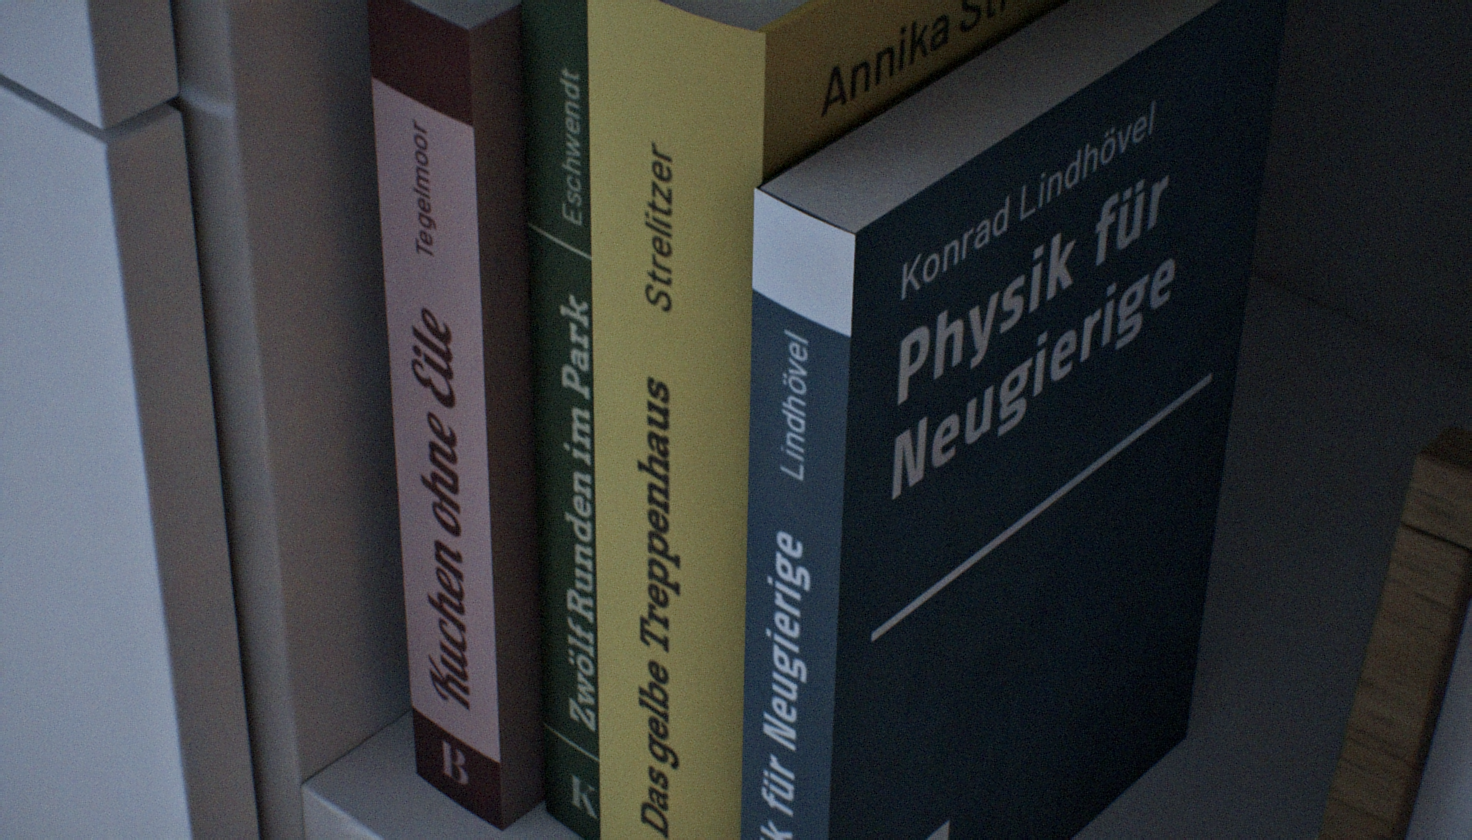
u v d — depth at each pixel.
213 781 0.641
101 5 0.528
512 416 0.578
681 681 0.561
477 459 0.580
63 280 0.575
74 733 0.660
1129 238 0.545
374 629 0.645
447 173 0.545
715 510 0.533
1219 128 0.555
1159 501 0.601
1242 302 0.593
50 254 0.574
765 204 0.484
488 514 0.586
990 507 0.546
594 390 0.545
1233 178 0.568
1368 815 0.556
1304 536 0.719
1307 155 0.779
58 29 0.536
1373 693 0.547
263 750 0.650
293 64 0.556
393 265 0.570
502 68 0.534
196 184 0.568
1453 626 0.536
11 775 0.692
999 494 0.547
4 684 0.673
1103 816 0.642
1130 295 0.555
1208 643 0.687
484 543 0.591
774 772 0.551
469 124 0.535
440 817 0.639
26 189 0.569
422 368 0.578
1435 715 0.549
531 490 0.593
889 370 0.498
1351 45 0.755
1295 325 0.790
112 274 0.561
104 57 0.534
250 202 0.562
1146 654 0.627
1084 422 0.561
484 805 0.635
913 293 0.494
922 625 0.544
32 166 0.564
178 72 0.555
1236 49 0.547
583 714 0.613
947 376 0.514
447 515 0.595
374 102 0.551
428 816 0.639
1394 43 0.746
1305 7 0.759
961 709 0.570
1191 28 0.531
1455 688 0.548
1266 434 0.751
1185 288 0.571
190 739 0.629
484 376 0.567
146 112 0.553
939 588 0.544
